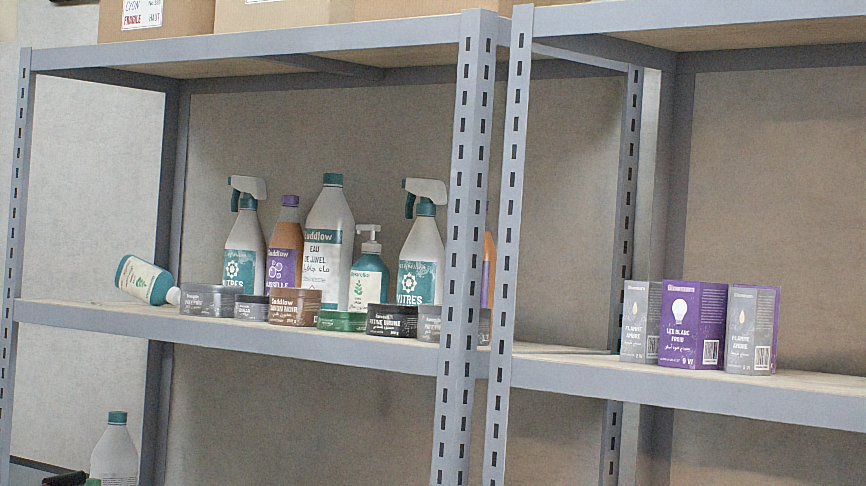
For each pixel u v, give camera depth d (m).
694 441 2.467
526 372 2.203
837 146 2.326
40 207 3.760
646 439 2.502
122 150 3.547
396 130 2.956
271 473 3.141
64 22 3.736
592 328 2.616
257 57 2.765
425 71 2.901
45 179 3.753
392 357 2.383
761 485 2.381
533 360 2.195
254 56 2.760
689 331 2.162
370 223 2.989
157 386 3.390
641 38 2.401
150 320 2.799
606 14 2.143
